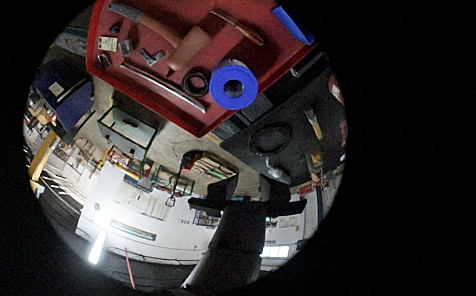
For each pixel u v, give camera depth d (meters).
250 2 0.086
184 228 4.415
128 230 3.198
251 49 0.181
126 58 0.273
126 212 3.609
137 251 2.769
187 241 4.057
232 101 0.228
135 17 0.145
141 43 0.230
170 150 2.678
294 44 0.113
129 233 3.138
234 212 0.089
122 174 4.341
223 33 0.174
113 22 0.168
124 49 0.216
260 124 0.325
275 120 0.292
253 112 0.969
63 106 1.034
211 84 0.213
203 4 0.125
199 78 0.285
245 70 0.168
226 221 0.084
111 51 0.253
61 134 1.339
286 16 0.057
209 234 4.755
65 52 0.966
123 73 0.319
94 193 3.241
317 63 0.260
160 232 3.810
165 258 3.063
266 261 1.931
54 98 0.888
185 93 0.335
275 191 0.095
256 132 0.345
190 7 0.137
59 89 0.977
